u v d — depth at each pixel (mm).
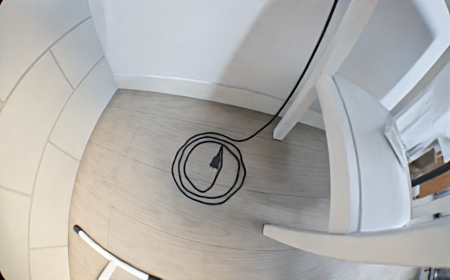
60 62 130
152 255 262
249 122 510
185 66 411
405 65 162
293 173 447
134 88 503
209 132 461
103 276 114
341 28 147
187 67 414
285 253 320
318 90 247
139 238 278
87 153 345
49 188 134
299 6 197
